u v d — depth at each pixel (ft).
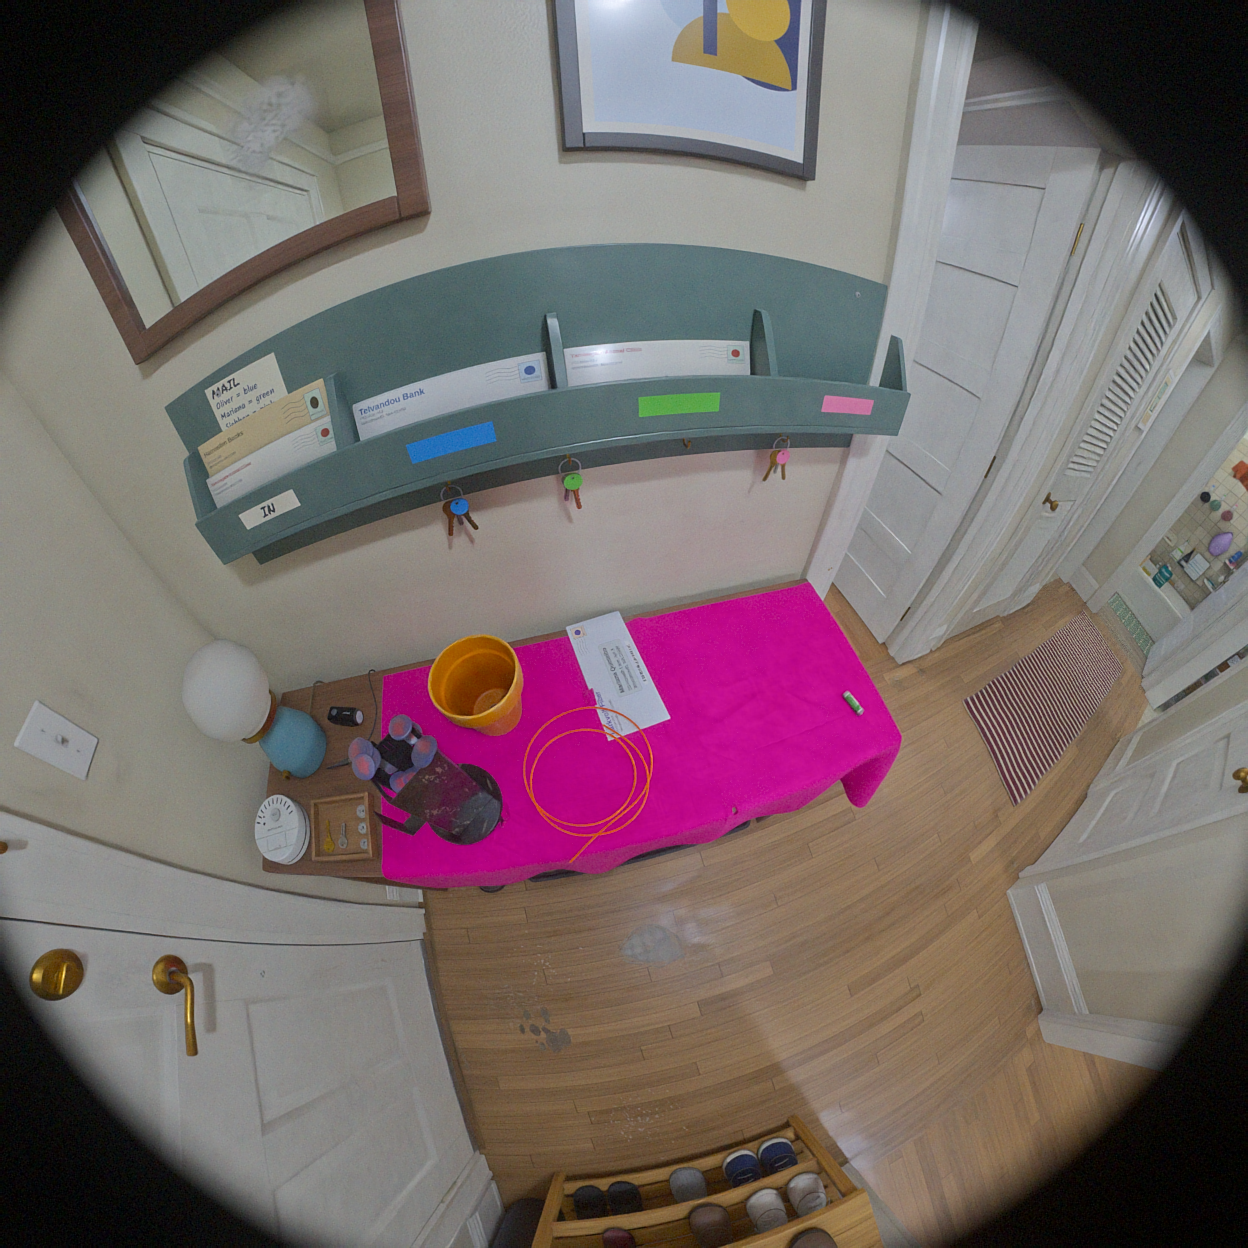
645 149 0.665
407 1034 1.976
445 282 0.941
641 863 3.818
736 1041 2.416
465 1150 1.354
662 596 2.626
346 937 2.070
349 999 1.681
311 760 1.815
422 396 1.234
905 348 1.402
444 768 1.367
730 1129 1.672
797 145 0.625
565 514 1.950
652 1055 2.393
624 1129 1.769
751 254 1.042
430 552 1.895
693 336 1.323
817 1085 1.869
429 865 1.596
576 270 1.030
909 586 4.491
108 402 0.559
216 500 1.112
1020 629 5.340
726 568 2.561
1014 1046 1.339
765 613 2.499
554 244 0.955
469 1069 2.186
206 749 1.483
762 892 3.496
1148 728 2.688
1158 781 1.587
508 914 3.452
